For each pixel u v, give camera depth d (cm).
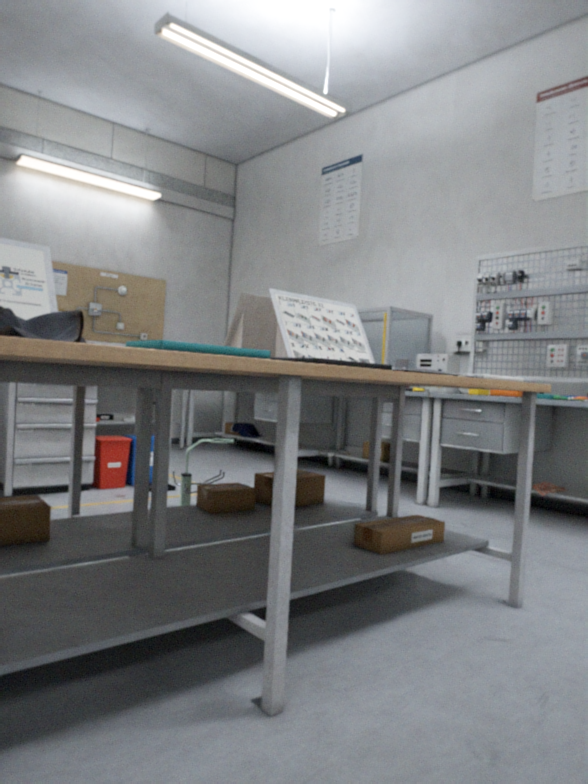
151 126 632.5
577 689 156.3
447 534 236.3
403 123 528.4
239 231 724.8
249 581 167.9
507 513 390.6
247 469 524.9
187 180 689.0
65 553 183.3
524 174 436.6
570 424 405.0
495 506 413.2
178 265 688.4
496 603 220.0
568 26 412.1
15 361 154.2
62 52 489.6
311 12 420.5
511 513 391.3
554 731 135.8
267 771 116.9
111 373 172.2
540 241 425.7
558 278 414.6
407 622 197.9
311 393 226.3
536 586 242.0
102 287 624.8
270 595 138.2
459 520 361.8
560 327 412.6
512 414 365.6
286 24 436.7
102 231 625.1
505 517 377.5
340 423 564.3
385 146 544.4
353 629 189.9
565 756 126.1
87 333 618.4
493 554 224.2
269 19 431.6
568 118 410.8
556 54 418.8
